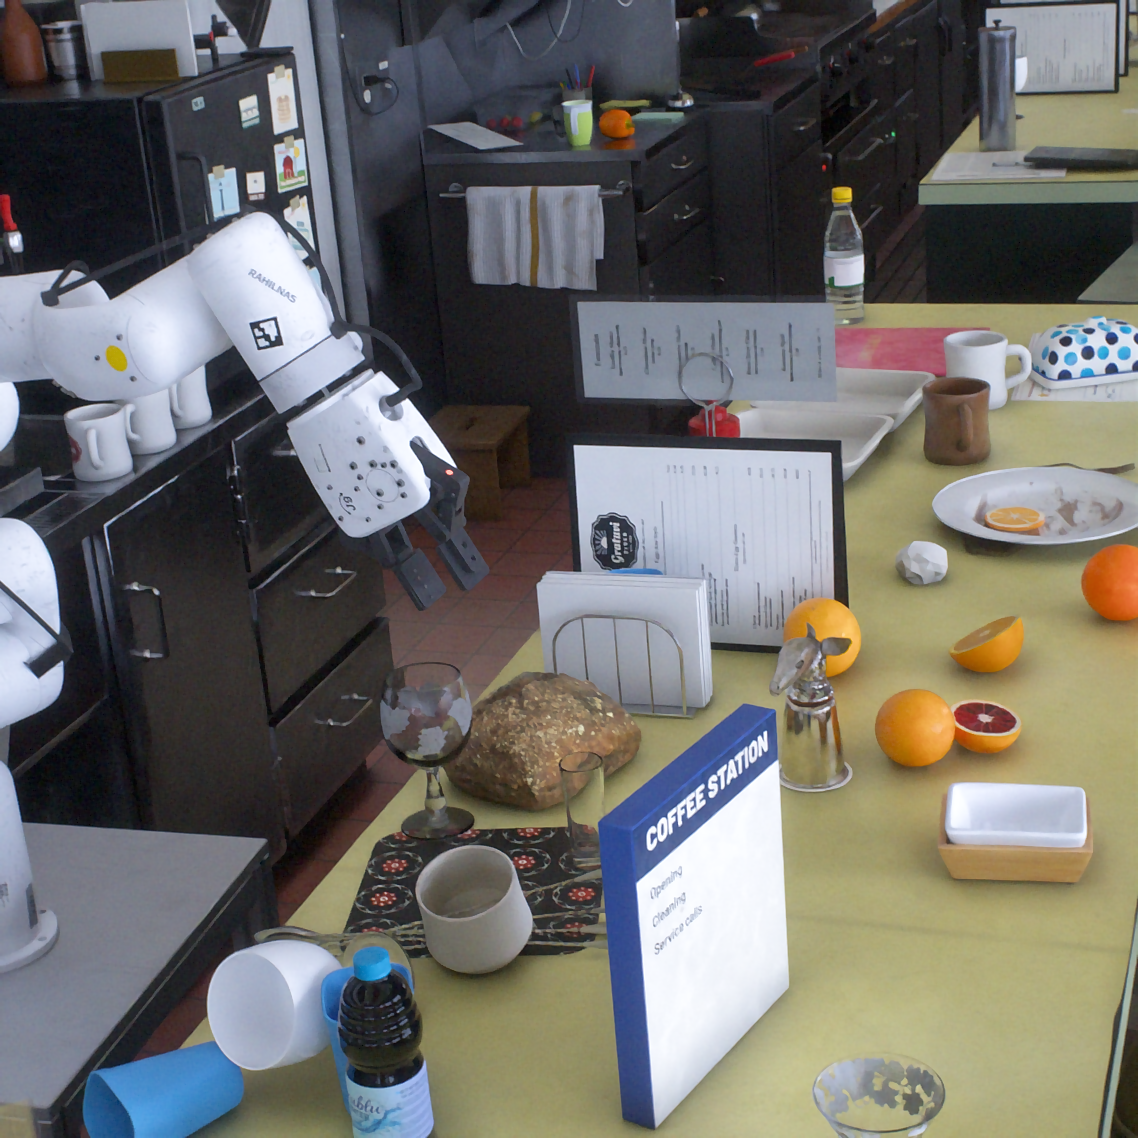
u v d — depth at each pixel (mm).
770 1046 1508
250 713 3442
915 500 2561
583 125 5364
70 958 2004
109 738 3112
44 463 3418
